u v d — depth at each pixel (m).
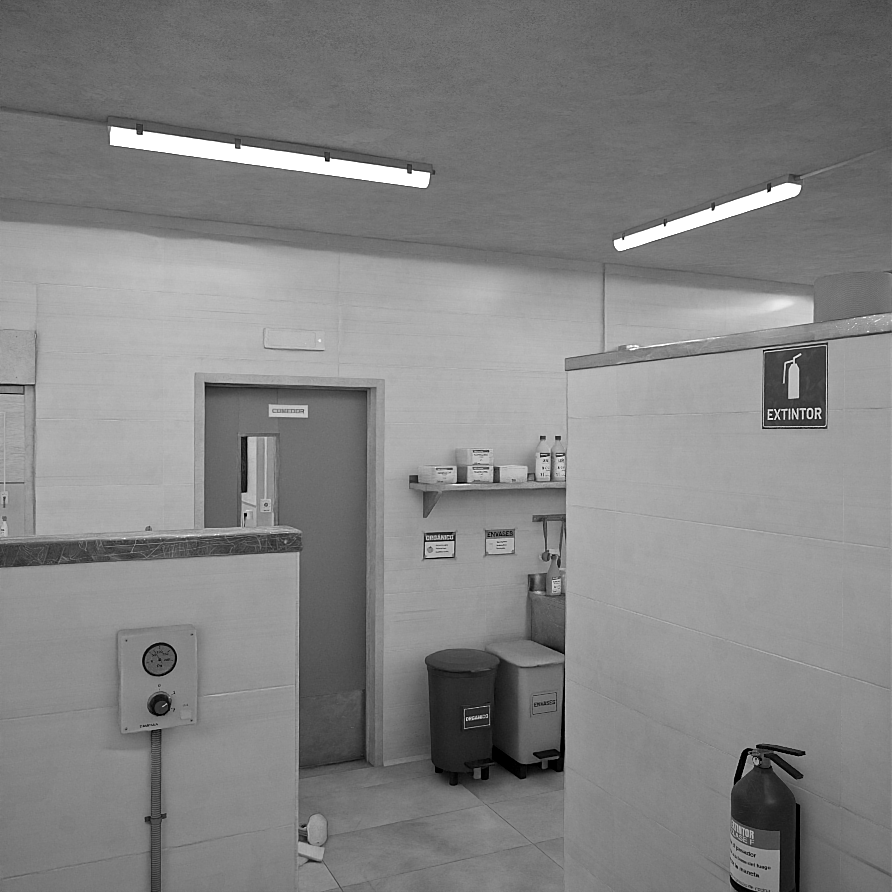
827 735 2.102
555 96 2.744
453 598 4.958
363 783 4.532
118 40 2.369
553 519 5.228
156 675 1.757
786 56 2.447
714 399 2.456
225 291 4.397
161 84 2.666
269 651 1.934
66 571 1.756
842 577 2.064
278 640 1.942
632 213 4.181
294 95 2.747
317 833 3.873
